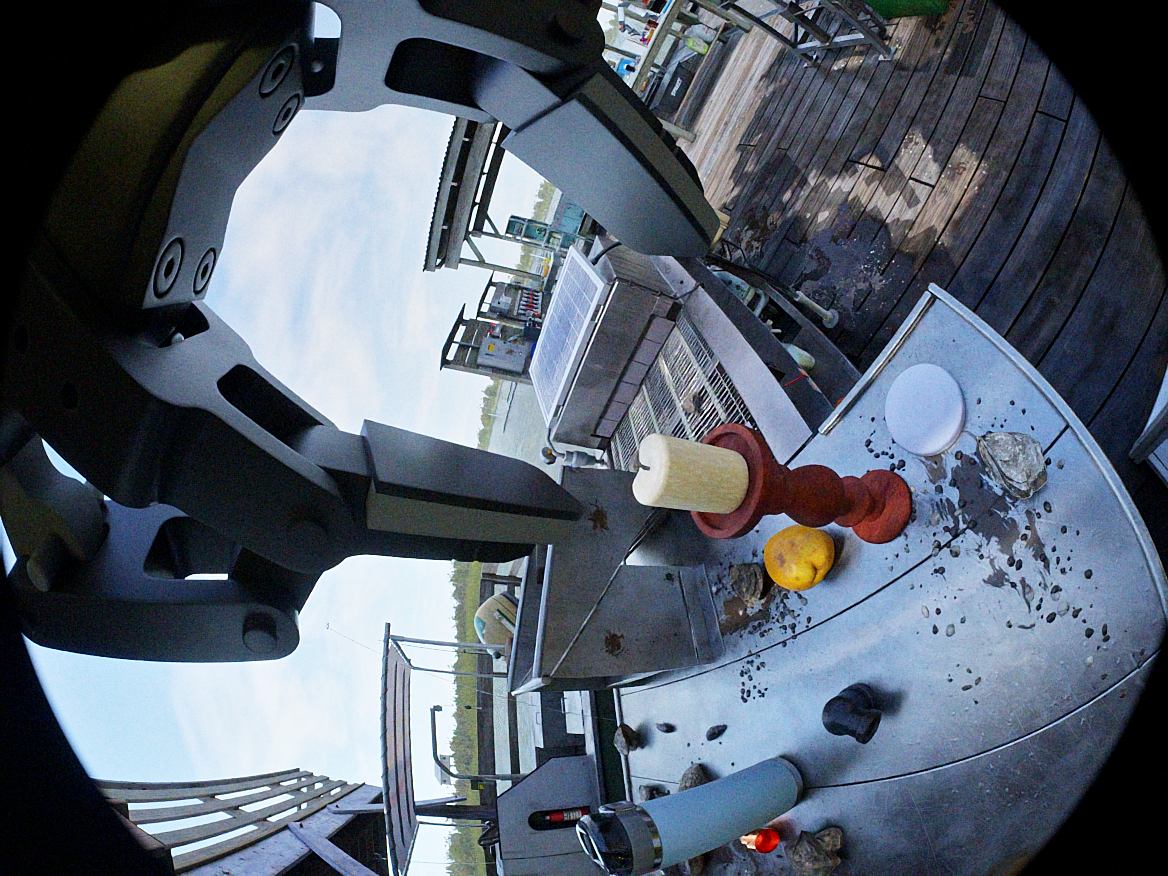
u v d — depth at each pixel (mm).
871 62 700
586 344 809
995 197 442
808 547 304
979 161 445
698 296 692
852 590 289
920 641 198
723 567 497
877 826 132
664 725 505
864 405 316
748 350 524
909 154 736
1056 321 347
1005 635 121
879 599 255
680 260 1104
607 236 5346
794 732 287
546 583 462
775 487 204
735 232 2005
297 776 2070
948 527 203
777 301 1339
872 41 553
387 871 1853
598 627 445
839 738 232
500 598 2913
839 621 292
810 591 341
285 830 822
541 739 2621
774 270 1640
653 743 526
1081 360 281
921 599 212
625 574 518
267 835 630
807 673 306
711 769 376
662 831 188
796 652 332
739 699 387
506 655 1818
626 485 647
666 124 2567
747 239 1875
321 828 1109
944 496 213
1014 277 465
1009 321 513
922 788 120
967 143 457
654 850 171
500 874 1082
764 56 1526
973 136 417
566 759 1723
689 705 475
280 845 617
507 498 50
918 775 132
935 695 161
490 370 3289
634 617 473
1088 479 77
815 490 215
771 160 1628
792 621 352
